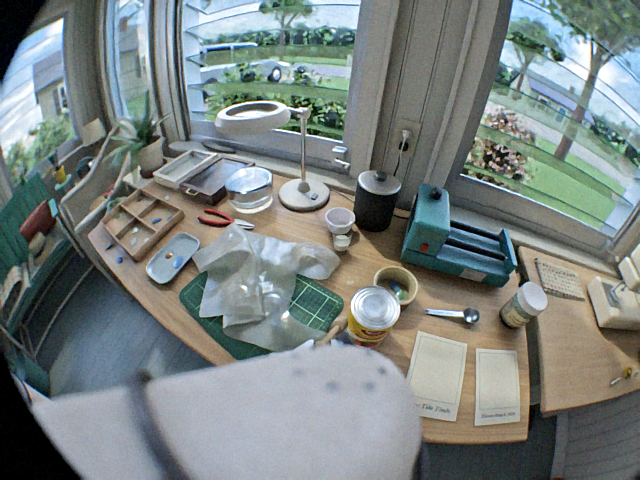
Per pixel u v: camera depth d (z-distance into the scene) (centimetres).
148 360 68.1
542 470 38.0
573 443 38.4
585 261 59.1
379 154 70.0
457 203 72.4
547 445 50.2
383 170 73.2
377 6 41.1
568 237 64.1
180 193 60.5
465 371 33.4
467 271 47.7
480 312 43.6
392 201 53.7
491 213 70.3
